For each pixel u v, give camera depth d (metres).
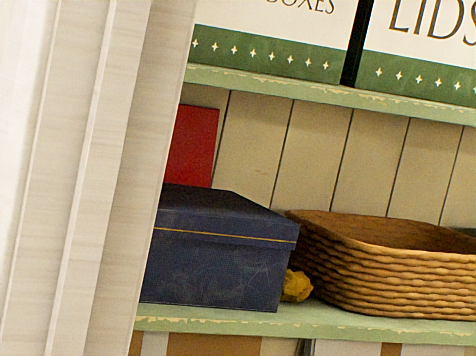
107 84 1.080
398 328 1.632
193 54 1.423
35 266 1.115
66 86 1.077
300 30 1.480
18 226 1.103
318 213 1.817
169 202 1.528
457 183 1.988
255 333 1.534
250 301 1.563
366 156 1.896
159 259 1.496
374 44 1.534
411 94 1.578
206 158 1.743
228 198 1.641
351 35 1.552
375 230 1.878
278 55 1.476
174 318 1.476
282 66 1.483
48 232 1.110
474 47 1.596
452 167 1.979
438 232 1.903
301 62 1.494
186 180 1.734
